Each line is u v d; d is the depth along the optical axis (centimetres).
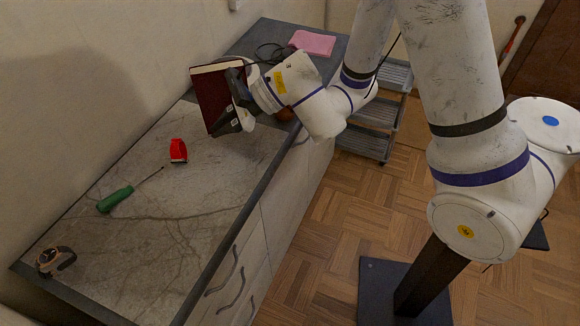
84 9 75.9
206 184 92.3
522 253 172.9
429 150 60.1
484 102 49.3
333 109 84.6
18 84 68.1
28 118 71.9
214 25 122.0
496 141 51.8
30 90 70.6
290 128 106.0
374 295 159.2
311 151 145.7
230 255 93.8
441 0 43.8
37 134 74.8
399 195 196.8
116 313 71.2
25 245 80.3
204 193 90.4
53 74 74.0
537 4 181.5
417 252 174.1
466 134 51.8
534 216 56.6
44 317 91.9
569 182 200.9
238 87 80.3
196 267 77.2
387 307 155.6
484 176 52.4
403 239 178.9
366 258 170.9
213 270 78.4
